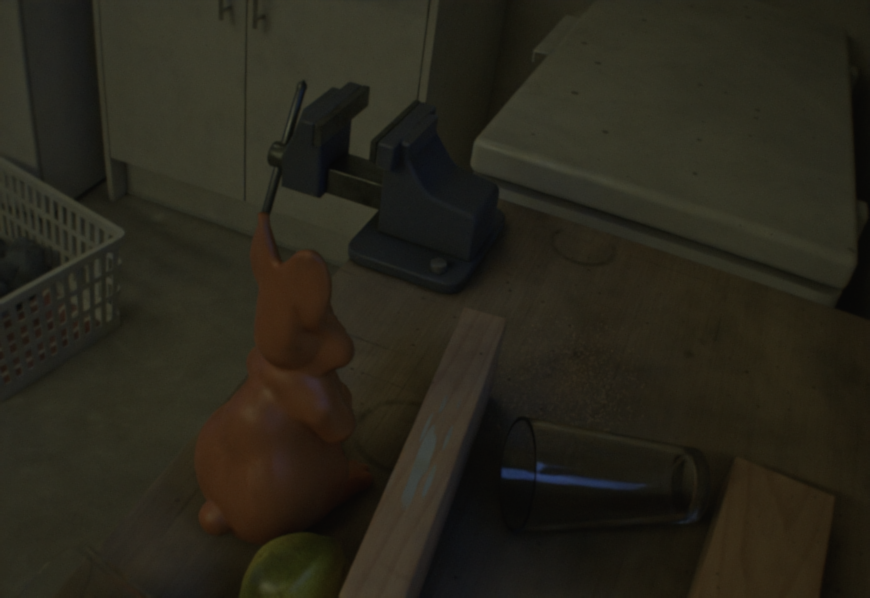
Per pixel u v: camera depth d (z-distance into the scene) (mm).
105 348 2079
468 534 676
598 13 1781
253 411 583
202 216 2541
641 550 682
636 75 1541
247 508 593
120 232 1993
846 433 814
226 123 2243
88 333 2054
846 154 1408
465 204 910
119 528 639
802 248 1168
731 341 905
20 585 1555
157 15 2140
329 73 2049
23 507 1692
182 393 1997
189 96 2241
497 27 2361
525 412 789
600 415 797
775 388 854
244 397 590
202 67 2176
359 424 753
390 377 803
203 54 2153
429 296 903
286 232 2454
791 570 632
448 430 637
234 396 600
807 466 774
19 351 1876
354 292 894
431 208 911
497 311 897
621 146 1311
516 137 1290
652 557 677
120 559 618
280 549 564
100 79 2324
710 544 646
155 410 1946
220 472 607
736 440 791
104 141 2442
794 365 886
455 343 713
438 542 667
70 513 1699
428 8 1870
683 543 691
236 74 2149
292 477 592
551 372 835
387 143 873
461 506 697
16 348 2024
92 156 2540
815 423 820
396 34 1930
